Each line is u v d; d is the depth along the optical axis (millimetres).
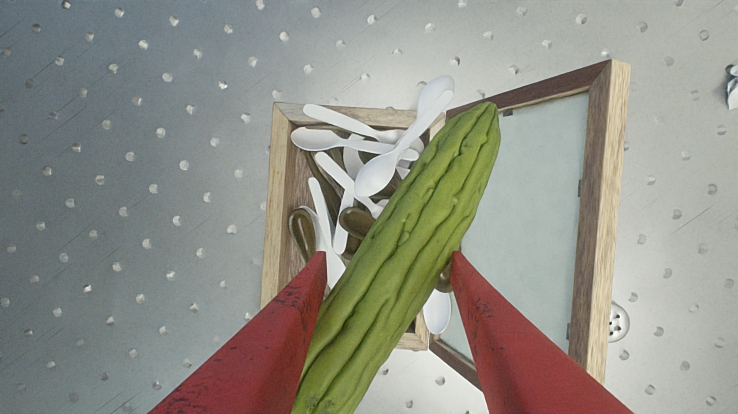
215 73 493
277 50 489
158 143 498
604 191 250
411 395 488
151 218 500
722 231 467
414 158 418
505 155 341
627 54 469
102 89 500
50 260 507
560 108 289
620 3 468
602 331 255
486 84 477
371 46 483
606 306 255
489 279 351
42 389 511
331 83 486
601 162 249
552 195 291
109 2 498
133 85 498
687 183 468
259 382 85
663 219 470
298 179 484
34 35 503
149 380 504
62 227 506
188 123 496
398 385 488
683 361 481
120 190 501
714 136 465
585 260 256
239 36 491
